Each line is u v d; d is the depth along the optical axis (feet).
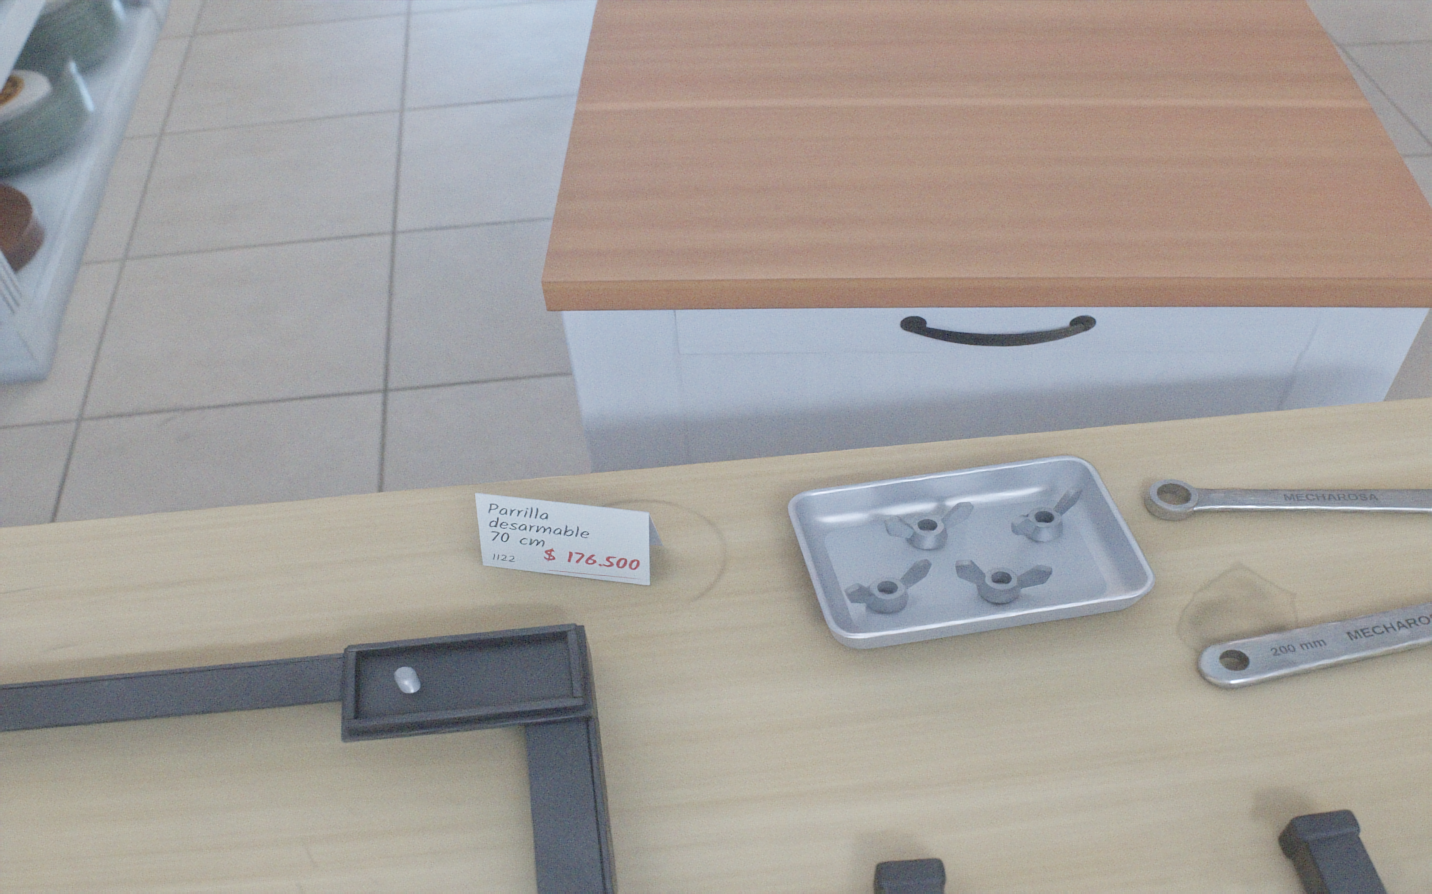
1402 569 1.979
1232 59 3.165
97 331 6.750
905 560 2.018
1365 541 2.019
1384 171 2.834
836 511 2.068
